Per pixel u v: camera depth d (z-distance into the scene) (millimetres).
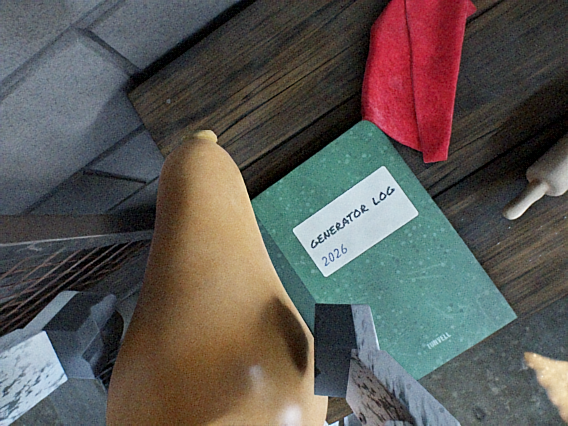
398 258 374
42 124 429
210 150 119
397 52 380
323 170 385
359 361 72
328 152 384
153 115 431
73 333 81
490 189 376
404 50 379
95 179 648
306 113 404
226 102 418
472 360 1164
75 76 389
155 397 77
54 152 497
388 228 375
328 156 384
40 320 84
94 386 1359
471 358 1164
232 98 417
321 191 385
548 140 368
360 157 379
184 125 425
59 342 82
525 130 371
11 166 467
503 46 374
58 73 370
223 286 92
